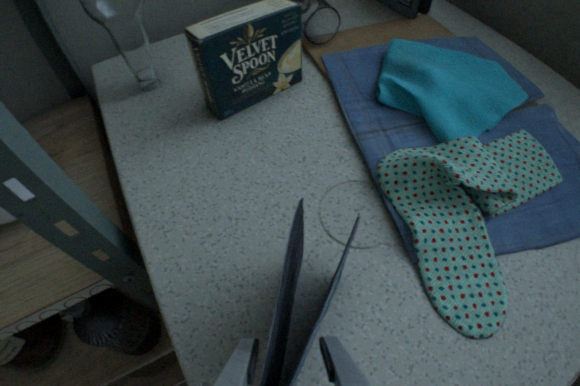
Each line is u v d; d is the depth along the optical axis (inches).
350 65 14.21
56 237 8.16
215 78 11.05
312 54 14.88
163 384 31.91
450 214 9.74
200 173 11.21
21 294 10.60
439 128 11.38
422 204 9.93
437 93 11.66
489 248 9.24
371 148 11.45
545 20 16.02
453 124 11.52
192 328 8.32
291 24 11.49
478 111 11.88
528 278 8.94
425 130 11.84
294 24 11.58
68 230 12.13
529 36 17.36
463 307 8.43
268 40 11.33
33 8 12.41
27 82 14.89
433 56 13.44
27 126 15.61
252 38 10.87
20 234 12.00
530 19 16.80
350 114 12.42
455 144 10.90
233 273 9.18
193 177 11.12
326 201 10.53
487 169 10.10
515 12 17.41
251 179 11.05
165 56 15.32
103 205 12.79
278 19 11.00
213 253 9.53
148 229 9.98
